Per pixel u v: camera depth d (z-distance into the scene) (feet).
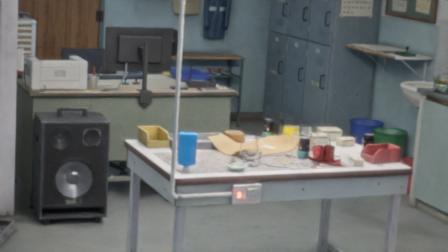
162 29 20.343
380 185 14.452
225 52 29.909
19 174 20.592
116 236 18.133
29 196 20.412
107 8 28.065
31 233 17.969
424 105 20.989
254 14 30.033
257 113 30.817
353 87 26.023
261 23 30.199
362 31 25.757
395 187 14.573
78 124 18.251
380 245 18.682
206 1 28.921
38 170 18.414
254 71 30.463
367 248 18.440
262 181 13.559
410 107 24.640
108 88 19.728
